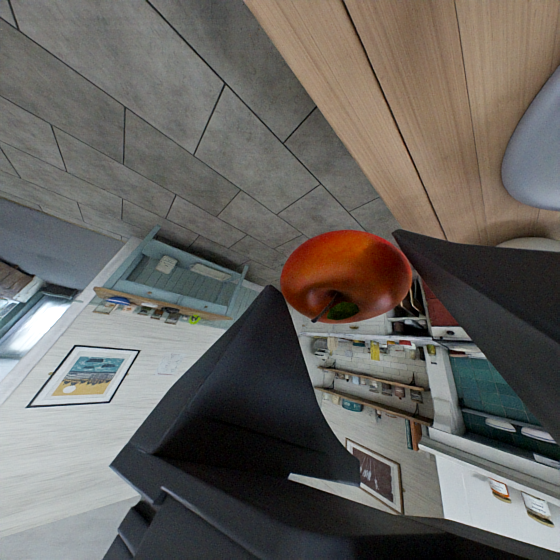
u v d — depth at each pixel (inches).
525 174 6.85
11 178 52.86
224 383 2.13
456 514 39.26
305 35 4.84
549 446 44.34
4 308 183.41
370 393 76.56
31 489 48.21
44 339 55.24
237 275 84.41
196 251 81.87
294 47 5.05
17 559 40.68
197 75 26.43
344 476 2.89
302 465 2.43
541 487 33.07
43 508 48.69
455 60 4.88
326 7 4.40
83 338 60.88
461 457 40.43
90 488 54.47
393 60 5.03
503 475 35.48
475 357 56.28
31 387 51.99
